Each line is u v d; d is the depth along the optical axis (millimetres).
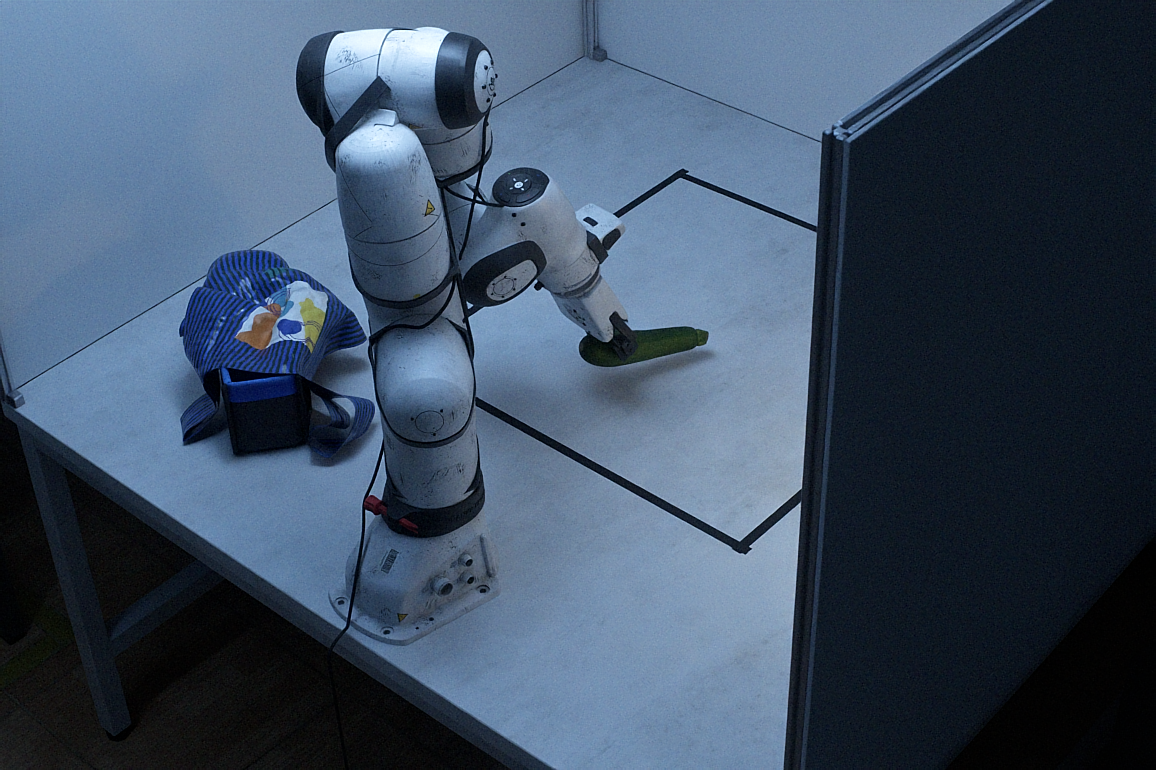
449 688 2257
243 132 2883
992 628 2098
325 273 2940
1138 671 2521
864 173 1436
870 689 1879
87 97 2619
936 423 1736
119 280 2806
